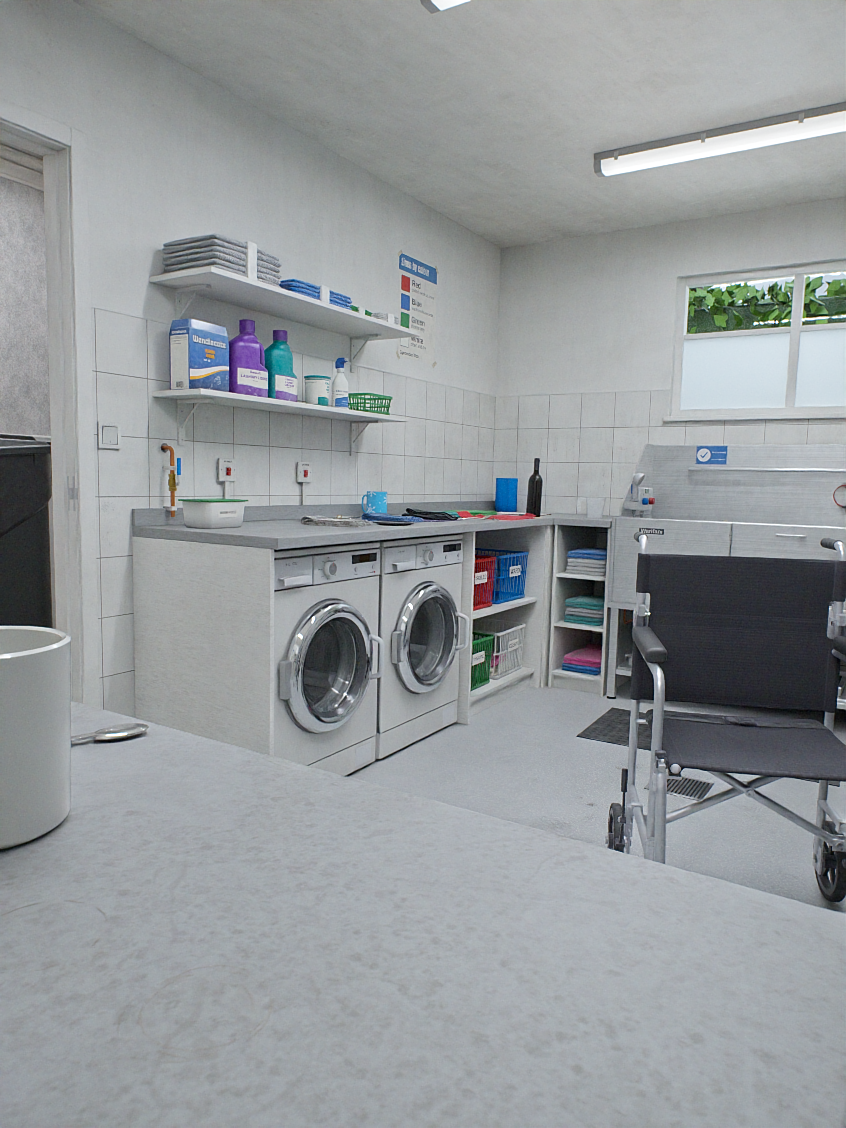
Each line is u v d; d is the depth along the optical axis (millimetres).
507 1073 244
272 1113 226
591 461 4576
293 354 3293
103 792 450
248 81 2821
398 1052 251
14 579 2848
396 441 3986
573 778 2905
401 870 368
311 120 3118
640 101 2900
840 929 328
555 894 350
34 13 2268
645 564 2069
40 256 3707
